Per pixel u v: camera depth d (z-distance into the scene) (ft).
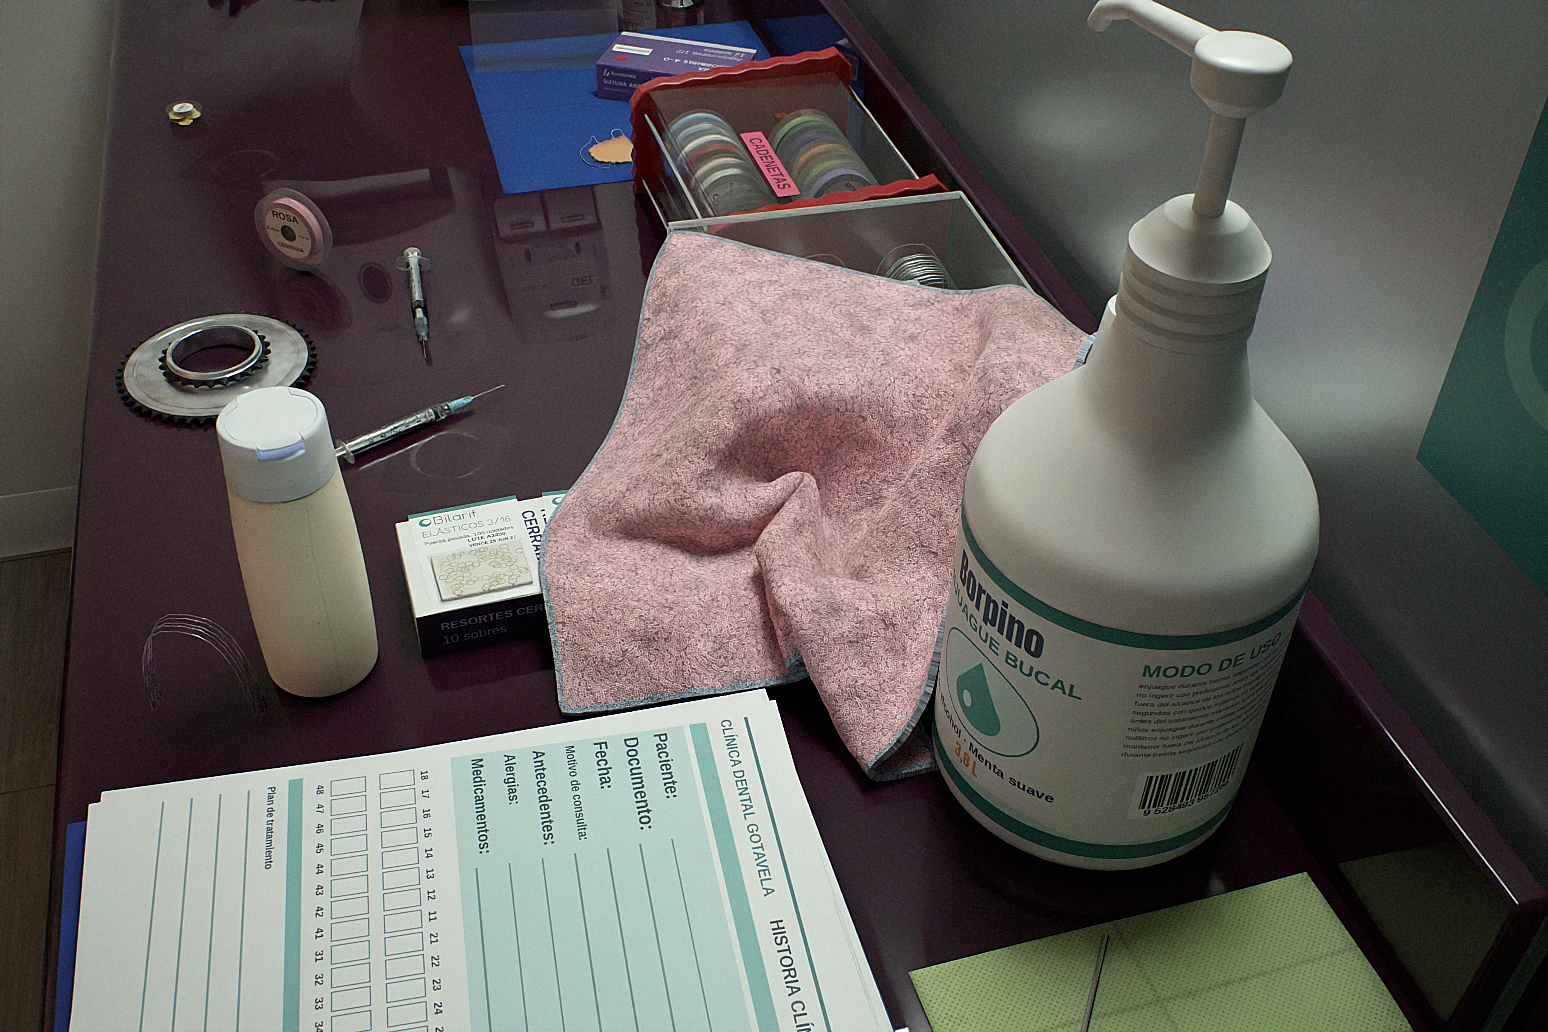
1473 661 2.194
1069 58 3.097
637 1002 2.212
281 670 2.672
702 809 2.478
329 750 2.631
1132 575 2.076
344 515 2.542
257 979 2.223
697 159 3.809
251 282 3.726
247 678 2.751
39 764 6.501
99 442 3.250
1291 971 2.349
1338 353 2.389
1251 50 1.829
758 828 2.452
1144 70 2.820
